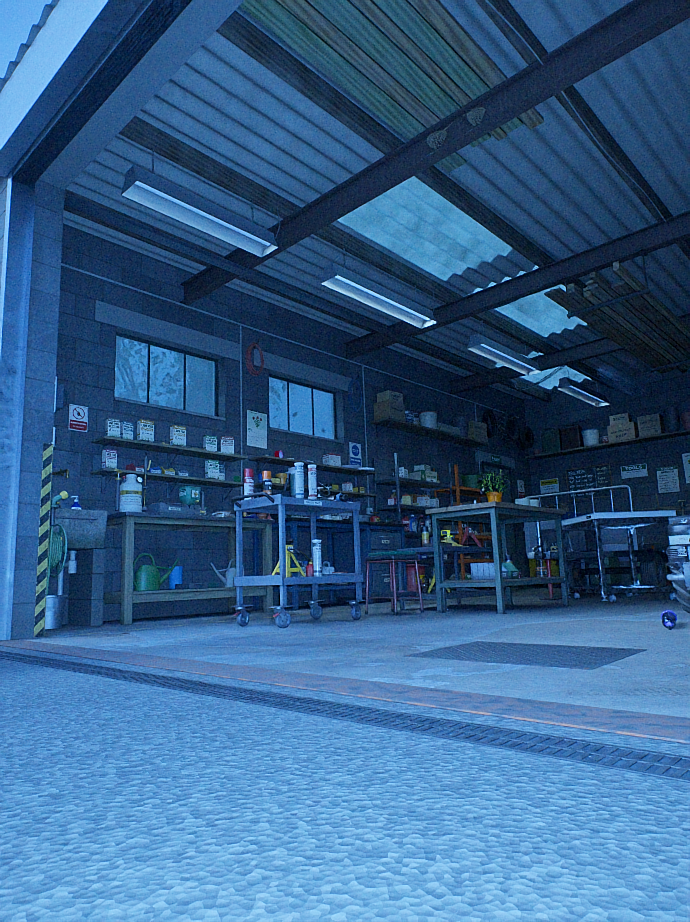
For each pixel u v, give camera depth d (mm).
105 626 4505
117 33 3026
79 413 5268
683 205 5509
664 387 9817
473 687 1625
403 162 4351
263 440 6720
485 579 4624
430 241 5879
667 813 762
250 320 6840
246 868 655
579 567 8112
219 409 6469
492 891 591
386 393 8083
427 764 991
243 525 5595
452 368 9544
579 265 5900
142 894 608
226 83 3932
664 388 9816
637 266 6570
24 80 3606
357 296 5836
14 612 3668
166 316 6050
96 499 5272
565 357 8426
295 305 7174
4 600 3654
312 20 3330
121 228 5218
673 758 971
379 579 6801
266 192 4969
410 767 979
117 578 5306
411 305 6201
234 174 4743
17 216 4037
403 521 7768
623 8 3312
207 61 3793
